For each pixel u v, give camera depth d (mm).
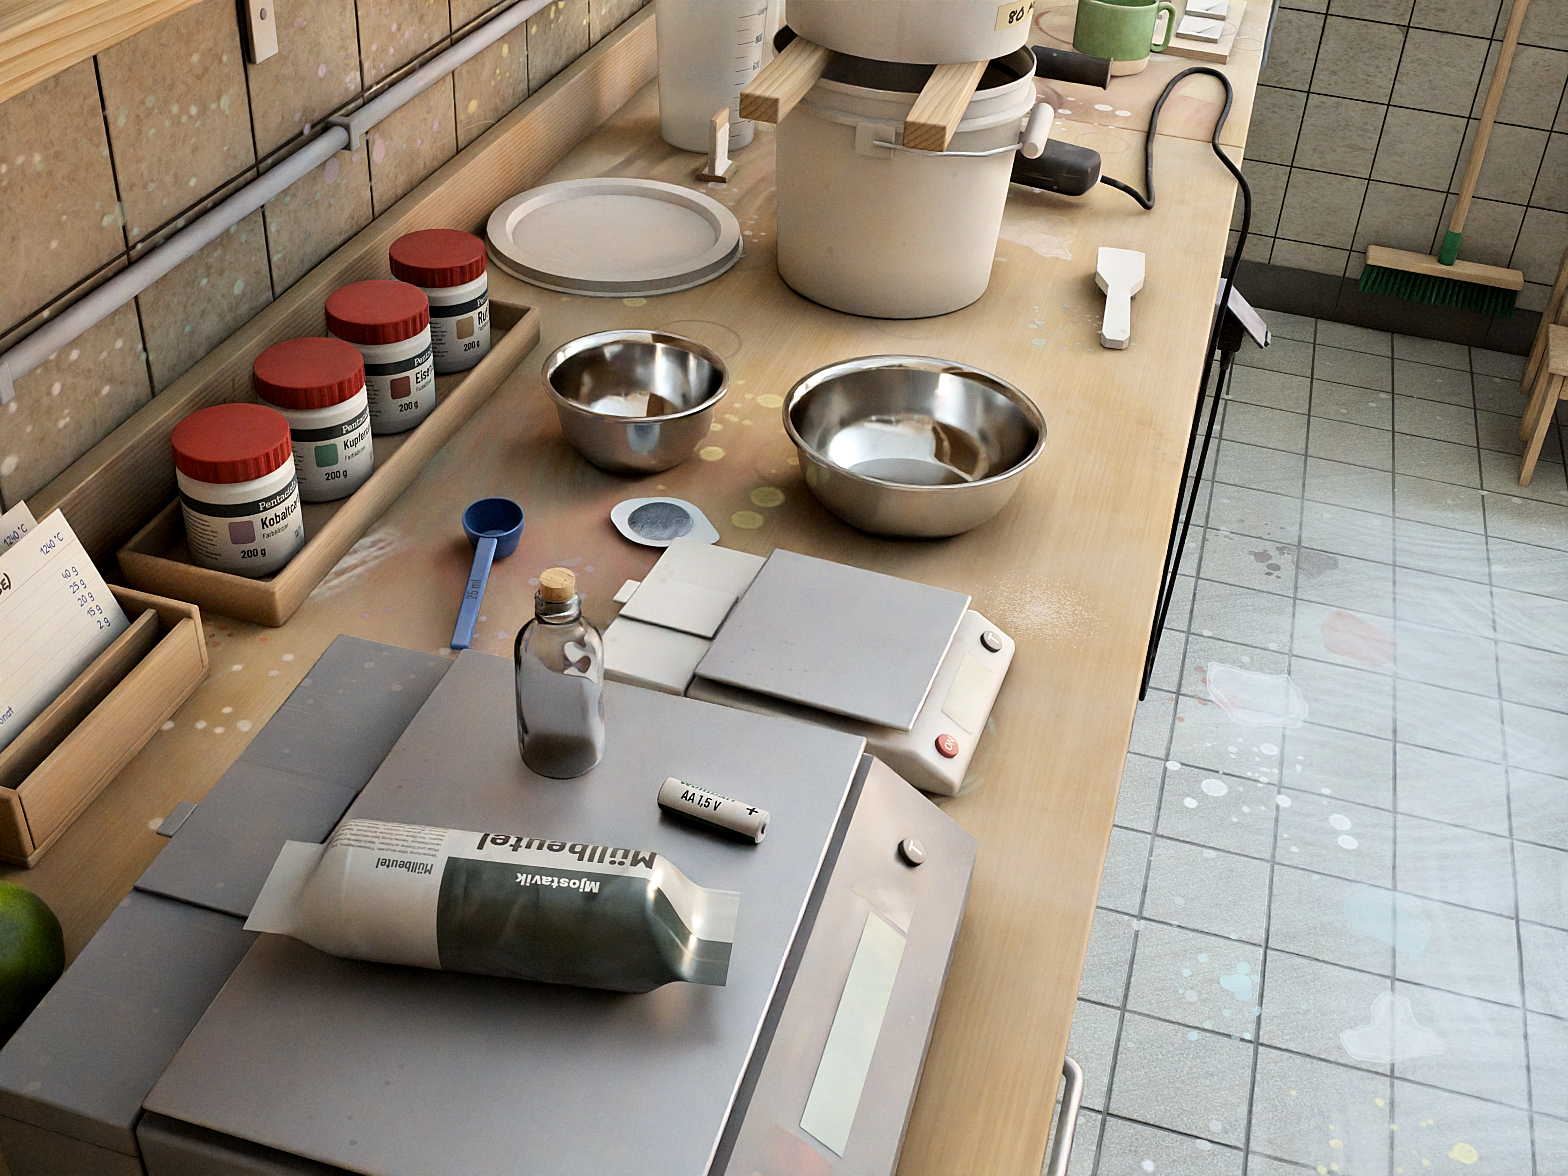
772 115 1186
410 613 1031
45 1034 654
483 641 1013
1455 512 2899
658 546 1093
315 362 1086
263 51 1115
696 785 773
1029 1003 808
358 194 1298
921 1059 726
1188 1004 1980
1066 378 1318
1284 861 2183
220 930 703
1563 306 2973
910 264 1350
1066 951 836
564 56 1631
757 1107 648
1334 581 2709
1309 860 2186
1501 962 2056
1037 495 1177
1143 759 2332
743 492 1161
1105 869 2155
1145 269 1491
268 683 971
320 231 1254
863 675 933
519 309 1306
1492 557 2790
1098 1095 1867
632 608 987
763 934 702
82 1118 627
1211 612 2622
